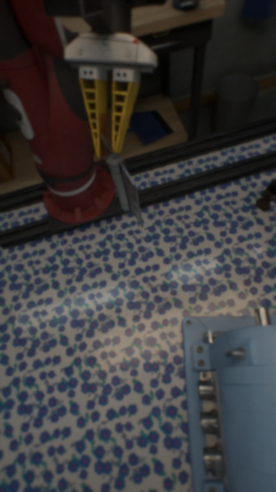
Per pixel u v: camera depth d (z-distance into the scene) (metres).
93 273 0.731
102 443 0.563
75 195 0.699
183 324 0.635
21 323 0.687
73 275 0.734
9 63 0.432
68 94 0.508
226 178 0.802
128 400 0.594
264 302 0.662
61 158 0.591
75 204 0.725
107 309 0.685
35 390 0.617
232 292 0.679
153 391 0.597
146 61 0.317
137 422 0.574
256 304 0.662
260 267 0.702
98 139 0.381
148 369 0.617
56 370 0.632
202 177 0.802
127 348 0.641
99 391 0.606
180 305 0.675
